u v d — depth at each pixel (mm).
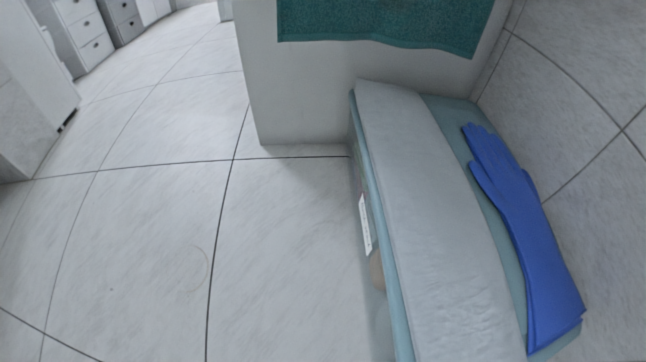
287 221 397
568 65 165
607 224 136
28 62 299
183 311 291
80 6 624
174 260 337
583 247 169
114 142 501
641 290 80
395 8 208
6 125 269
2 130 257
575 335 131
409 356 144
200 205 403
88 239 329
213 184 433
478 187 243
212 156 476
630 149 103
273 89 379
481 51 309
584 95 153
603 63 113
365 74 365
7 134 278
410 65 348
